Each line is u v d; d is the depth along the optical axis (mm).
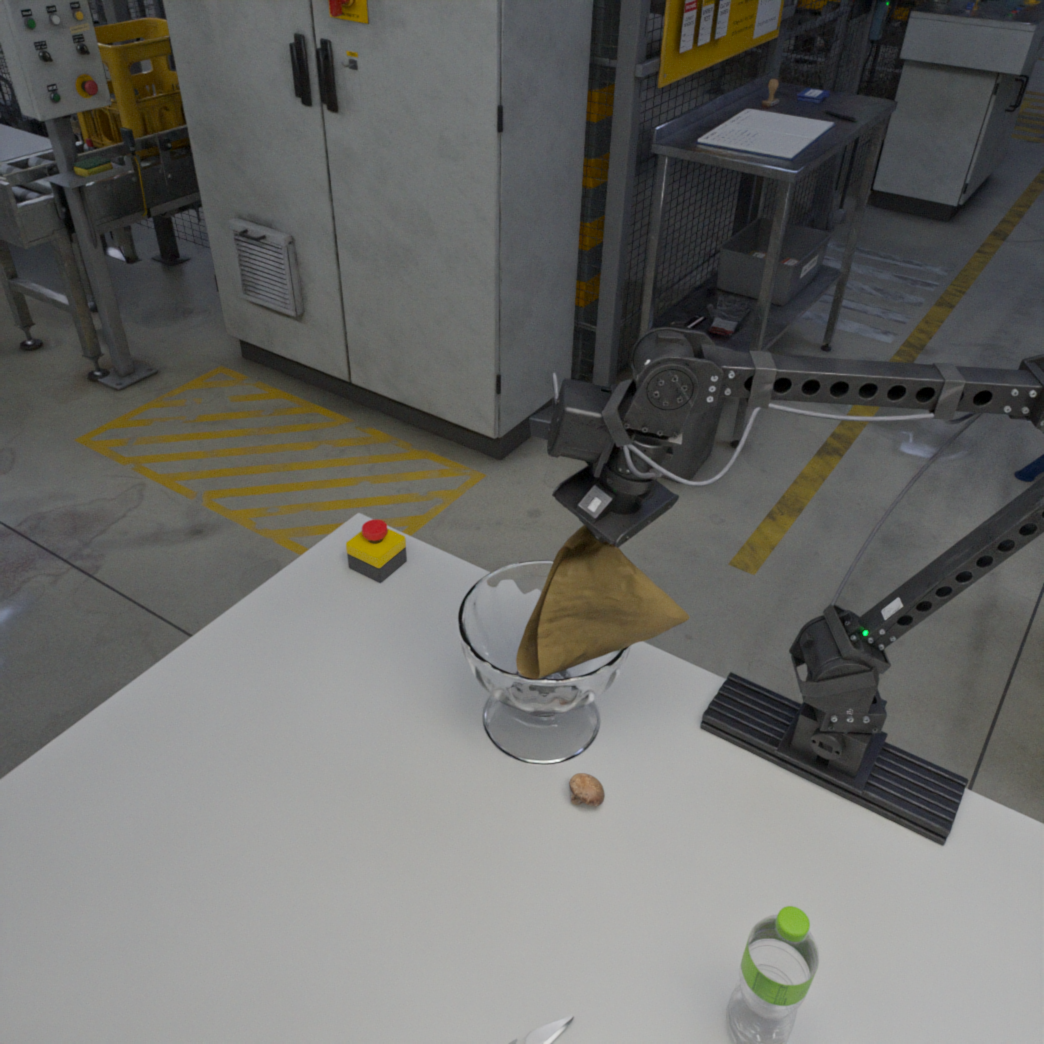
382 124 2576
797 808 1190
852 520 2834
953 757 2146
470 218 2568
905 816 1160
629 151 2726
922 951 1048
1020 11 4317
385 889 1092
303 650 1388
